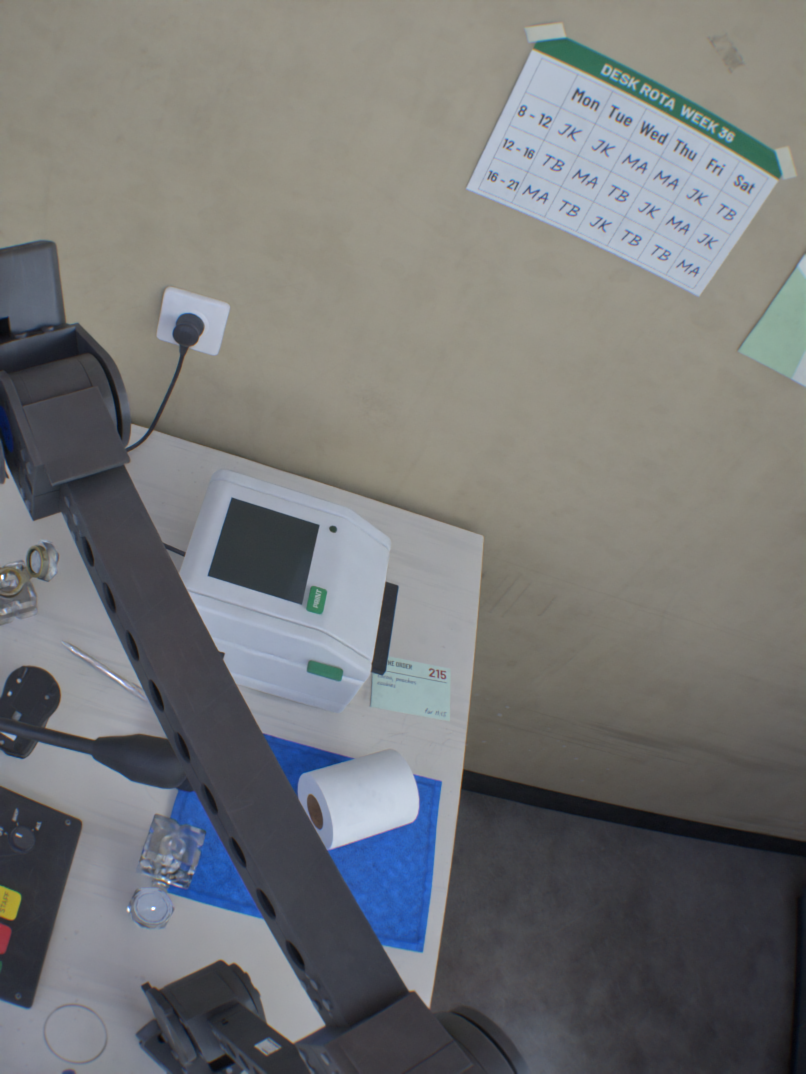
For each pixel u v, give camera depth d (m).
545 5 0.654
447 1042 0.314
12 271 0.451
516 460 1.144
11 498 1.075
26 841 0.798
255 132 0.831
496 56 0.711
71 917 0.811
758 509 1.113
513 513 1.228
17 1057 0.707
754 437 1.014
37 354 0.468
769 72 0.637
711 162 0.738
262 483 0.999
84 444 0.417
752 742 1.635
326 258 0.949
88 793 0.893
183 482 1.160
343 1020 0.325
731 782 1.798
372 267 0.947
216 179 0.886
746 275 0.834
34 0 0.721
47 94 0.818
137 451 1.170
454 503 1.236
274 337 1.056
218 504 0.966
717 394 0.977
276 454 1.225
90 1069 0.721
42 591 1.015
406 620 1.128
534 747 1.793
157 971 0.802
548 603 1.381
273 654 0.933
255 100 0.800
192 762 0.377
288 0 0.701
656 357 0.958
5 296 0.454
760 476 1.064
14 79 0.804
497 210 0.854
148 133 0.848
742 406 0.981
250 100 0.800
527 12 0.665
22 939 0.759
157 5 0.720
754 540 1.164
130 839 0.877
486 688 1.628
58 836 0.833
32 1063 0.708
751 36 0.613
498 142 0.787
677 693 1.529
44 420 0.415
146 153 0.870
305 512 0.991
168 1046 0.703
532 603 1.389
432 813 0.978
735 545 1.181
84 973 0.780
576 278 0.899
